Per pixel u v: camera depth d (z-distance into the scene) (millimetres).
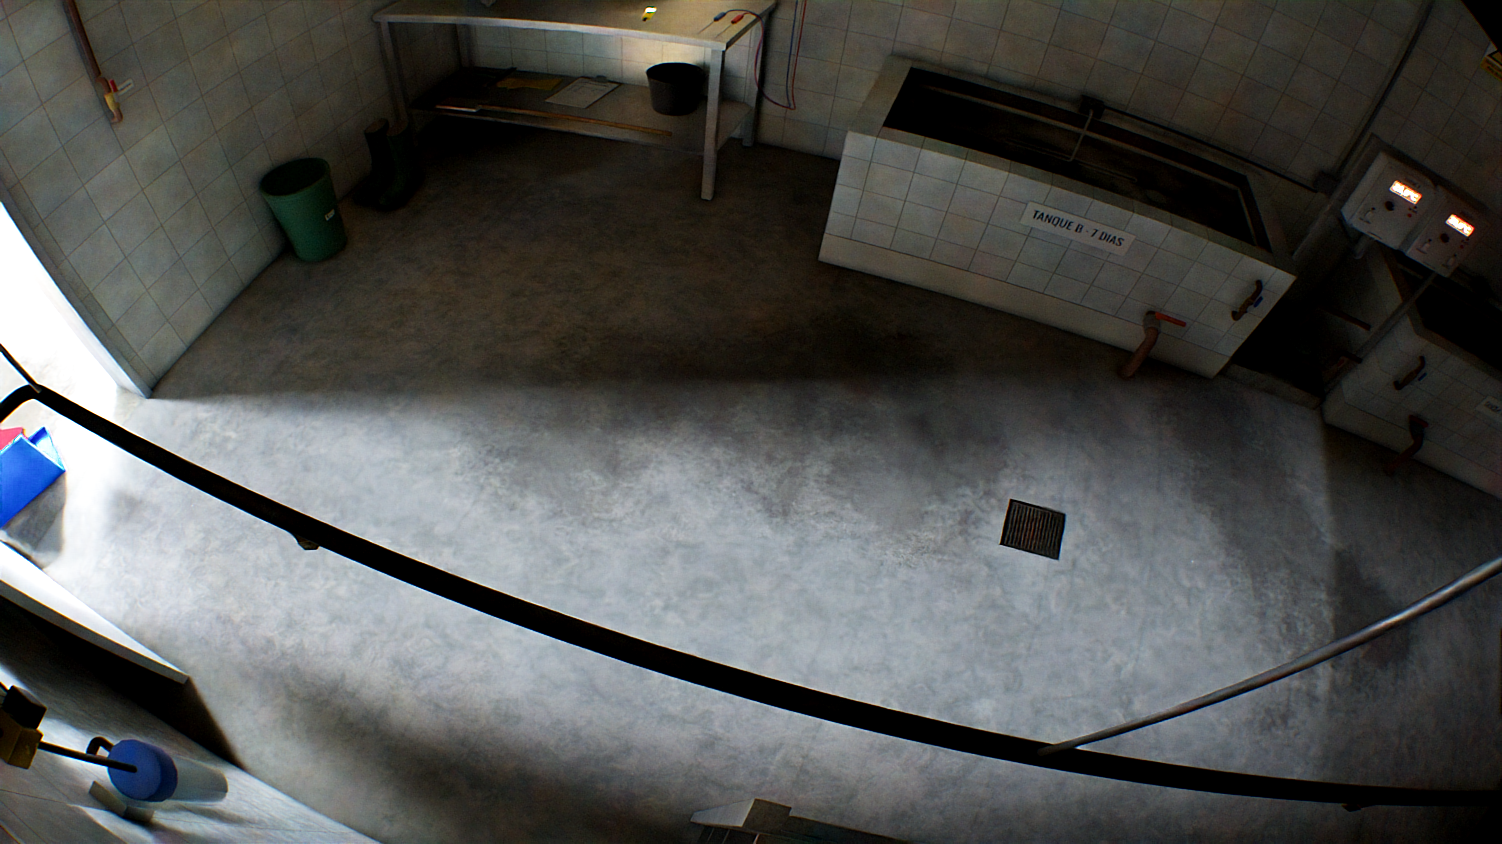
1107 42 2476
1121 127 2720
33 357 2609
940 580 2246
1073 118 2776
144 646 1920
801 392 2654
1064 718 1970
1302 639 2098
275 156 2698
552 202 3236
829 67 3084
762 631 2131
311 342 2703
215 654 1943
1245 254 2254
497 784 1808
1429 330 2148
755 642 2110
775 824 531
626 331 2787
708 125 2915
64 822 579
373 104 3125
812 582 2231
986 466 2504
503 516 2313
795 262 3055
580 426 2528
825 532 2333
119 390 2522
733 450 2499
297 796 1710
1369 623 2120
